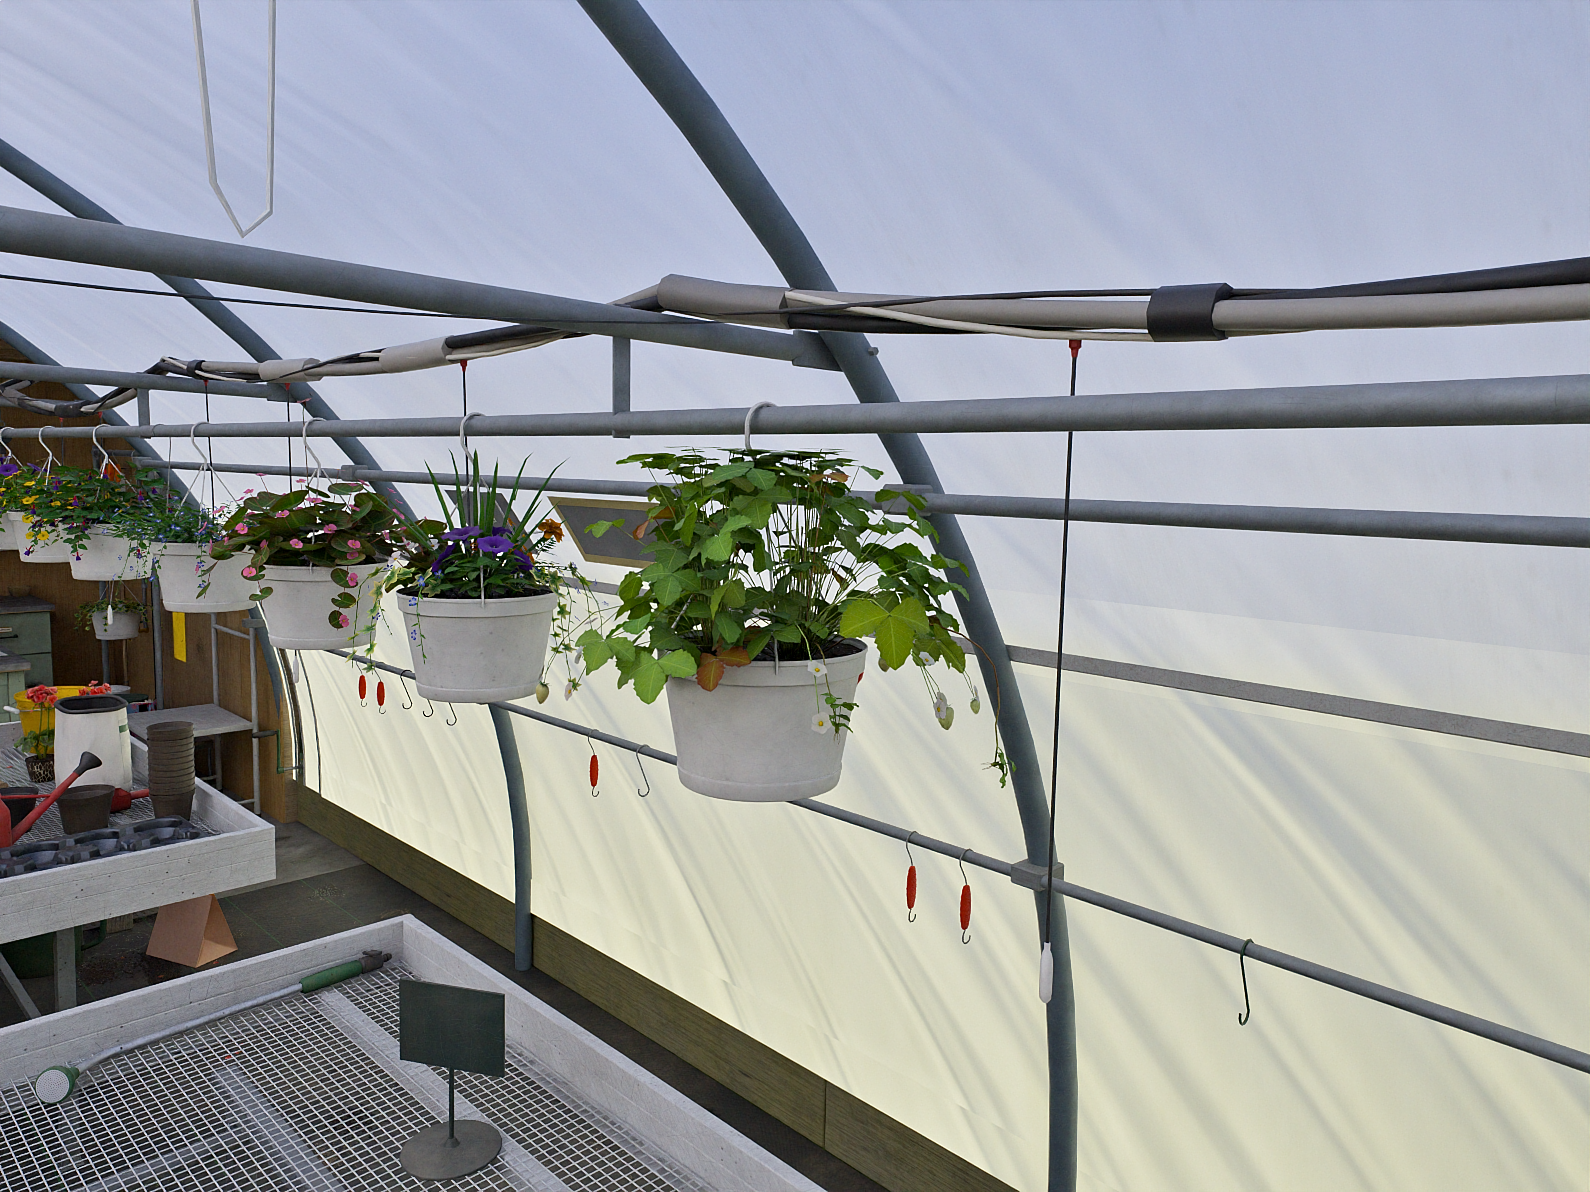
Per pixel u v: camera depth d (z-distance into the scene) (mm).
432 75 1796
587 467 2734
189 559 2733
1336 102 1120
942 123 1382
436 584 1824
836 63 1388
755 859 3162
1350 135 1141
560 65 1634
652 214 1837
